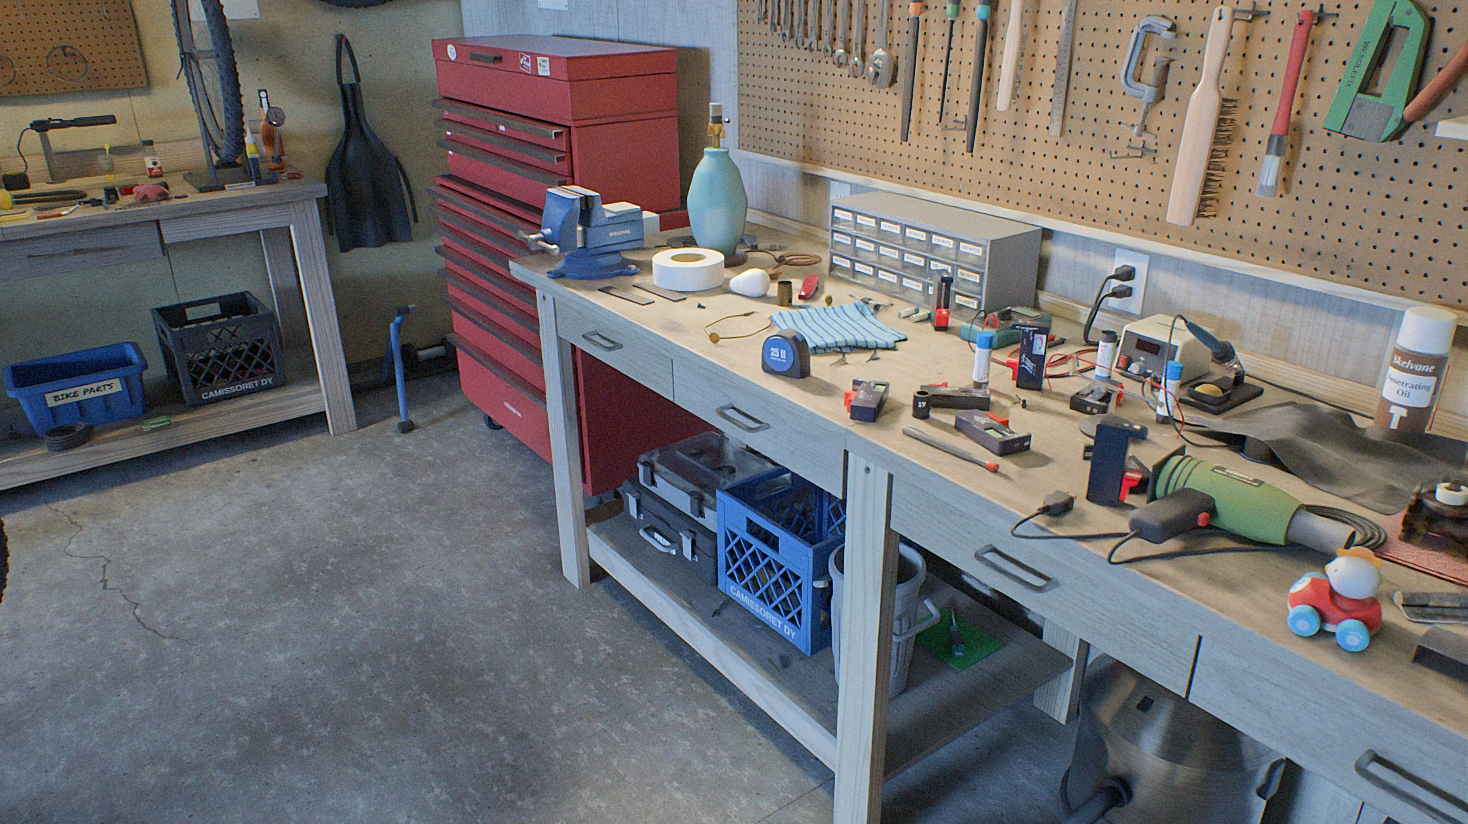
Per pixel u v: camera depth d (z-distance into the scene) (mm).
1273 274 1602
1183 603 1108
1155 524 1165
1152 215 1754
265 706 2288
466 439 3572
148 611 2631
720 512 2274
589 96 2513
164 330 3546
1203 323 1753
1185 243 1717
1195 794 1642
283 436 3609
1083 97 1804
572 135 2540
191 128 3513
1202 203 1606
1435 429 1473
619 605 2641
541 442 3067
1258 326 1674
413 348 3977
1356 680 973
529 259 2395
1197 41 1611
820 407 1585
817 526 2505
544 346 2479
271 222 3242
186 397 3366
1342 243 1511
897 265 2070
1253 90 1564
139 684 2361
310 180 3319
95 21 3226
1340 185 1492
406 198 4049
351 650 2475
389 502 3158
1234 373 1597
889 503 1568
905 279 2052
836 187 2427
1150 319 1695
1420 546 1183
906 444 1461
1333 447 1429
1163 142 1702
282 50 3603
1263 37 1530
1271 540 1175
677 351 1862
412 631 2544
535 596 2681
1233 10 1474
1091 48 1766
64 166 3309
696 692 2323
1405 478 1345
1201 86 1526
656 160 2690
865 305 1992
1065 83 1812
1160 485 1259
